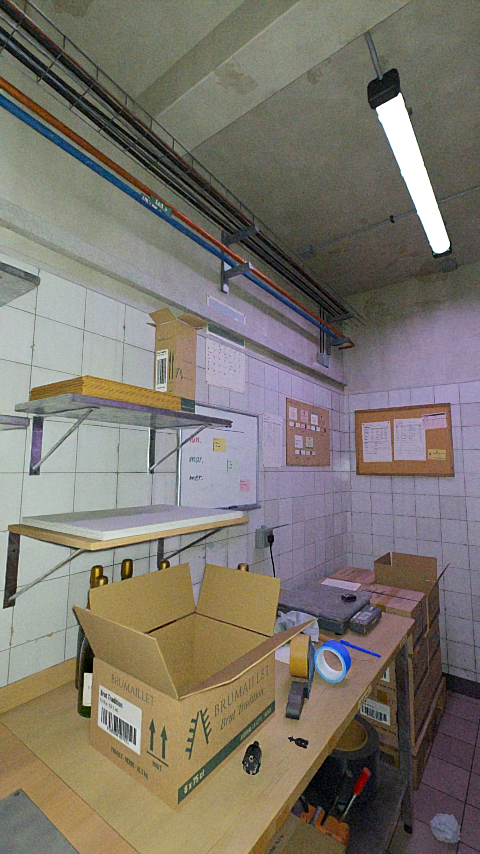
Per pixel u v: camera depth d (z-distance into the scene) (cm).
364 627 139.6
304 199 198.3
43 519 98.2
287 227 221.5
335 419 285.9
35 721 91.7
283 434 221.7
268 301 218.1
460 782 169.9
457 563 245.0
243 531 184.6
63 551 112.6
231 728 80.9
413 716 172.8
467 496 245.4
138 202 144.7
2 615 98.7
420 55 128.9
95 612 89.4
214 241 159.1
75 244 117.6
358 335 300.5
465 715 216.4
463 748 190.7
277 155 170.6
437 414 259.7
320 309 266.1
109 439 127.6
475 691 232.4
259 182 186.8
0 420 76.7
